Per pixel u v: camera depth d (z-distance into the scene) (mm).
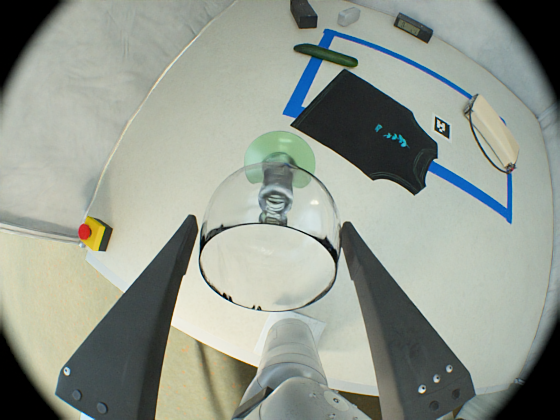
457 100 516
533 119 503
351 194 466
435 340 65
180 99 545
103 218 483
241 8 647
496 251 412
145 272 85
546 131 452
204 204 476
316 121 503
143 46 441
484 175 459
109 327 60
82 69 301
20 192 249
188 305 431
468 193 451
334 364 391
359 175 474
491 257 410
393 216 451
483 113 444
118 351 53
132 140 527
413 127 492
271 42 579
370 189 466
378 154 479
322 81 534
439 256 425
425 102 513
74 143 379
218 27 619
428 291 411
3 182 194
